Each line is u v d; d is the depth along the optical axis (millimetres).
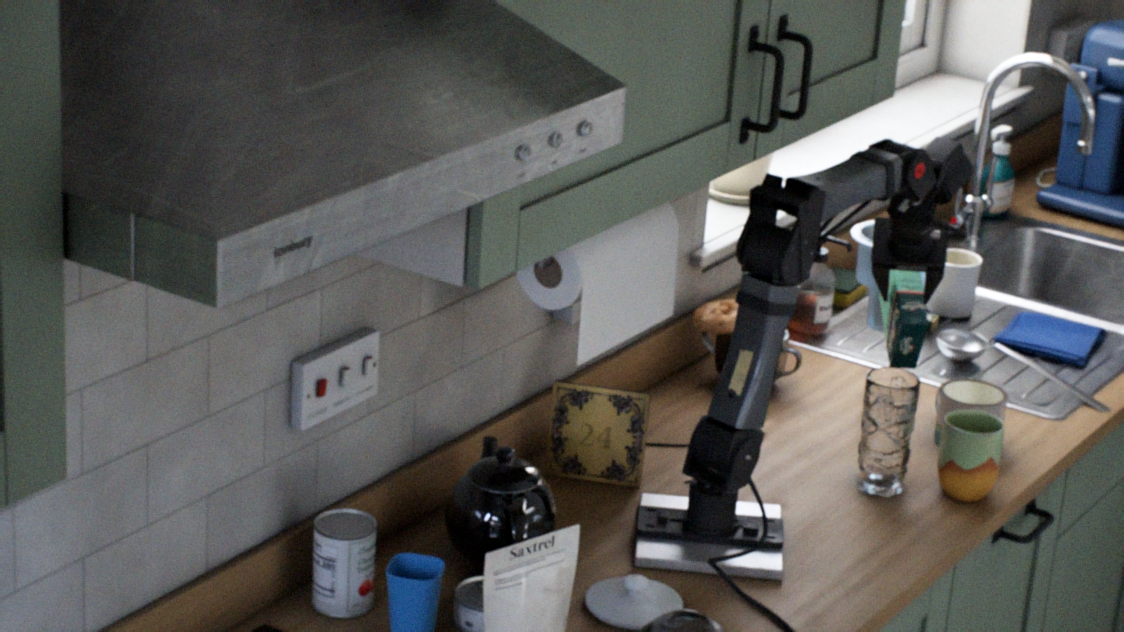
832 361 3678
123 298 2493
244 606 2801
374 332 2873
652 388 3534
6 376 1906
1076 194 4422
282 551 2838
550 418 3211
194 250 1846
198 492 2691
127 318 2507
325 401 2821
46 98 1862
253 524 2797
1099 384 3649
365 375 2878
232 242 1841
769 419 3455
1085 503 3621
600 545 3047
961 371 3684
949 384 3409
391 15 2150
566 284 2818
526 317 3207
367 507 2971
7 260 1872
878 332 3815
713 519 3031
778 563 2999
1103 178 4418
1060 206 4409
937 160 3149
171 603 2679
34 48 1836
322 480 2895
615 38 2594
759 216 2991
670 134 2758
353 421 2919
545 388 3302
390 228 2019
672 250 2978
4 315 1885
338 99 2026
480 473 2934
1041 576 3529
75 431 2484
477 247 2462
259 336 2711
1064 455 3403
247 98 1957
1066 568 3626
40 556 2489
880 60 3188
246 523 2785
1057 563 3580
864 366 3667
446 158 2064
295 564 2868
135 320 2519
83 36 1982
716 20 2780
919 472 3317
